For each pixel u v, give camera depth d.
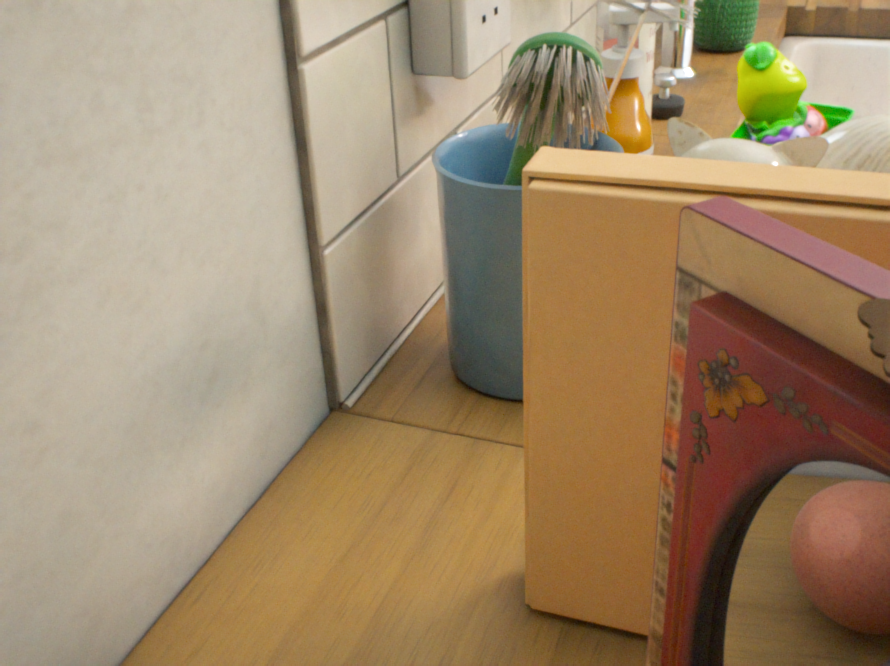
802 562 0.209
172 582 0.456
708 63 1.164
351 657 0.419
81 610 0.399
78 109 0.357
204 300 0.448
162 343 0.424
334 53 0.510
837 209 0.310
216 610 0.447
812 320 0.195
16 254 0.340
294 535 0.487
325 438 0.556
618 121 0.721
